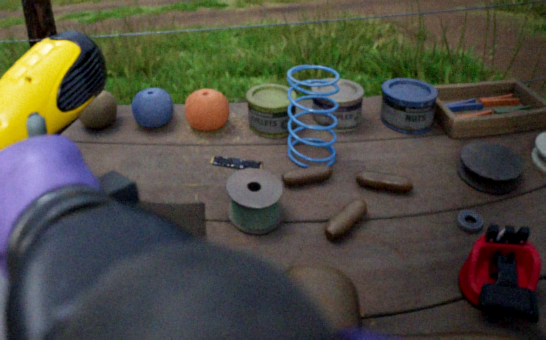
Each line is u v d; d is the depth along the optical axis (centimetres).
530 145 36.6
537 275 17.5
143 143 58.3
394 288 25.6
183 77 272.6
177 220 40.1
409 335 17.9
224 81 261.2
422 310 22.2
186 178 47.8
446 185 36.1
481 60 215.2
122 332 5.3
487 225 28.0
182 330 5.1
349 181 41.5
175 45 362.3
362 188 39.7
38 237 10.8
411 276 26.2
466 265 22.8
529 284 17.6
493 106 47.6
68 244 10.4
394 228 32.5
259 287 6.2
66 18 625.4
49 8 103.2
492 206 30.2
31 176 15.5
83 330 5.8
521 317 15.9
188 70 307.7
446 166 39.3
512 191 30.8
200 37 388.7
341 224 33.0
